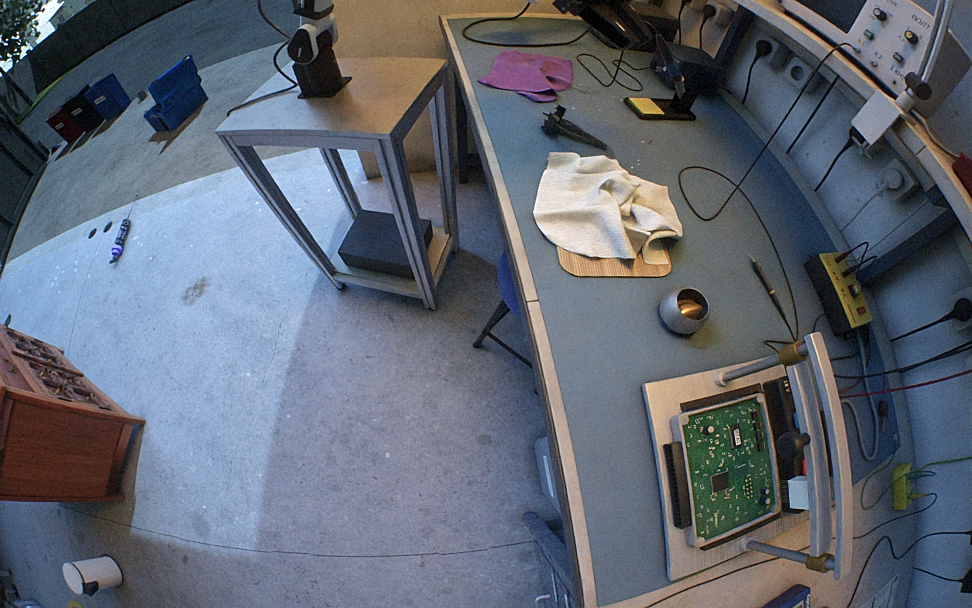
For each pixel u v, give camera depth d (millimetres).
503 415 1203
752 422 339
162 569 873
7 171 1571
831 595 228
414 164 1604
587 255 455
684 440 331
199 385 1235
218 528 994
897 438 322
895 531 245
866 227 444
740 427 338
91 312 1379
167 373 1251
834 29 214
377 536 1024
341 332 1332
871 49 175
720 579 283
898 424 334
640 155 555
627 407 385
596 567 307
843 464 180
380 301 1383
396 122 557
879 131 198
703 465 323
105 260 1523
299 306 1378
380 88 610
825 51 225
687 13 712
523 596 925
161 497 1021
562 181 508
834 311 405
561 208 493
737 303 437
